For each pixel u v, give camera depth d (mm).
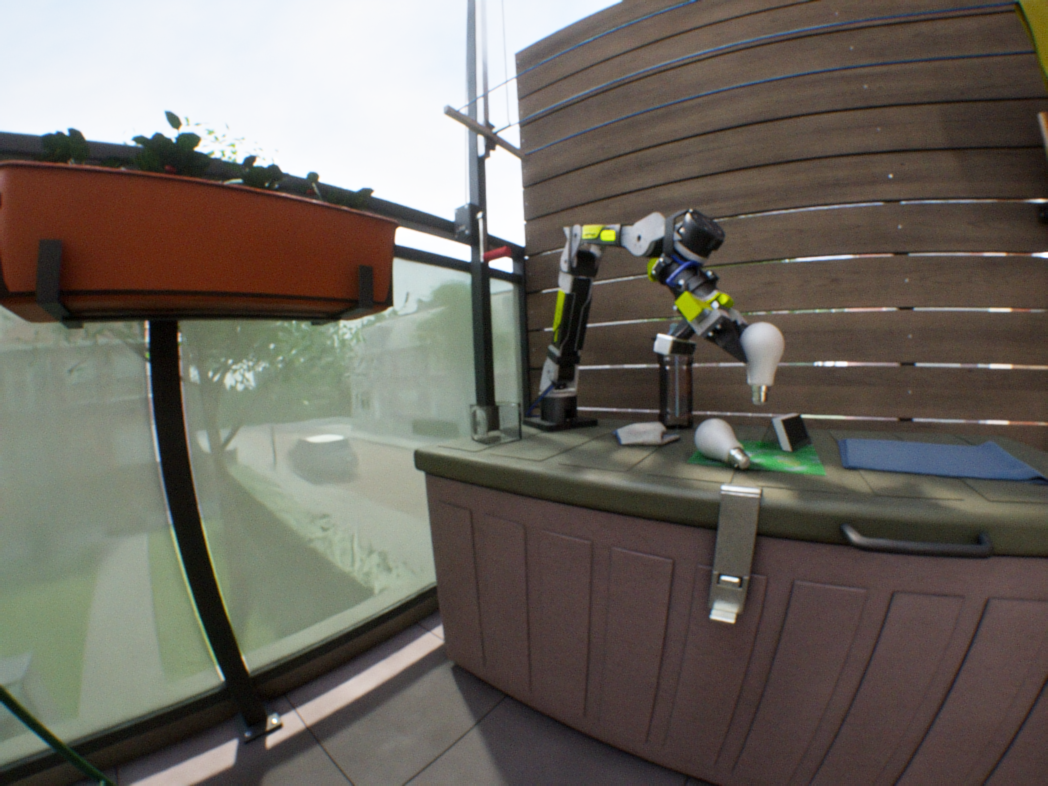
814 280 701
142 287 313
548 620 569
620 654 489
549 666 578
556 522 546
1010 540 182
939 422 546
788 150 679
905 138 495
